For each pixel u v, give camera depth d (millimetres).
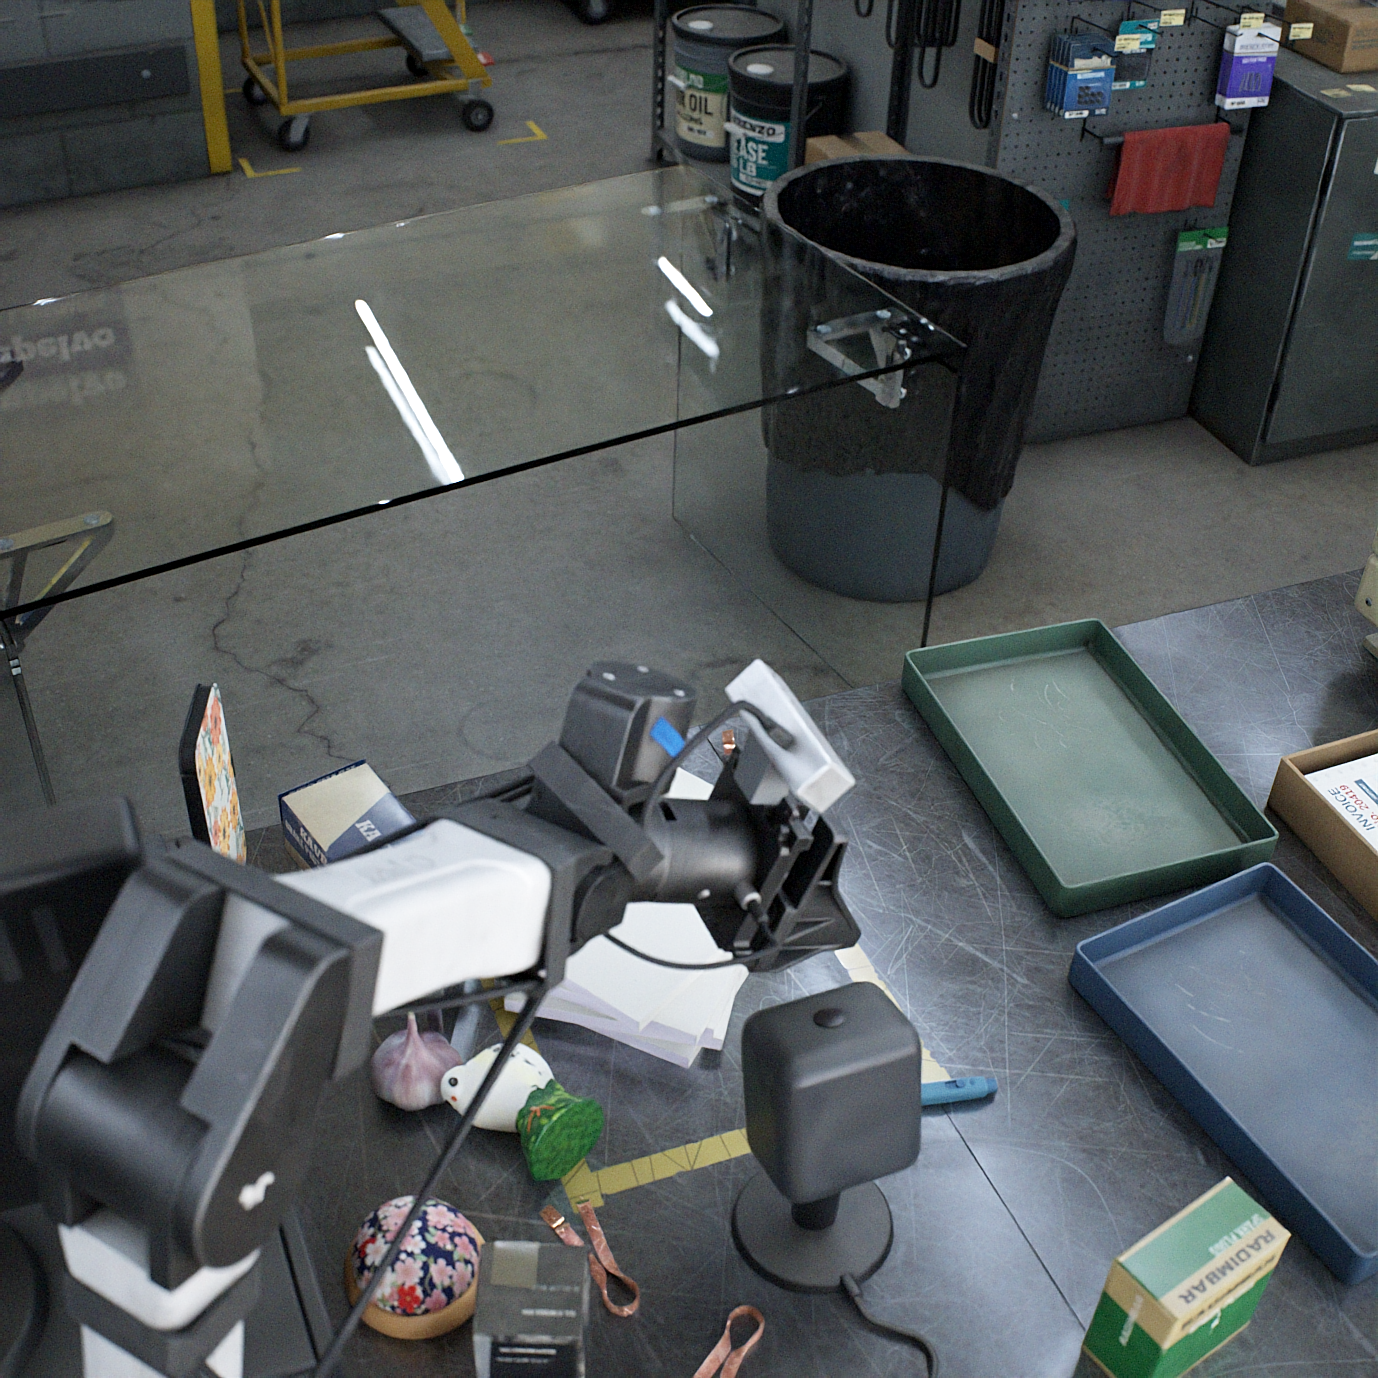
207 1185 577
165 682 3028
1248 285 3593
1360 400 3708
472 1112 766
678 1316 980
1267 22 3313
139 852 689
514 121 5251
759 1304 988
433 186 4824
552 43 5876
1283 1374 954
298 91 5448
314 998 598
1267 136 3422
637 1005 1096
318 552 3359
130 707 2971
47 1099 605
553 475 3604
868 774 1359
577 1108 1029
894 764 1369
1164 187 3358
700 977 1131
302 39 5879
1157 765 1371
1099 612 3276
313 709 2981
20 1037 743
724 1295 992
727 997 1132
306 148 5047
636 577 3320
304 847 1228
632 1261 1008
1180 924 1228
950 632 3210
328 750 2898
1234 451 3771
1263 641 1515
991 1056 1139
